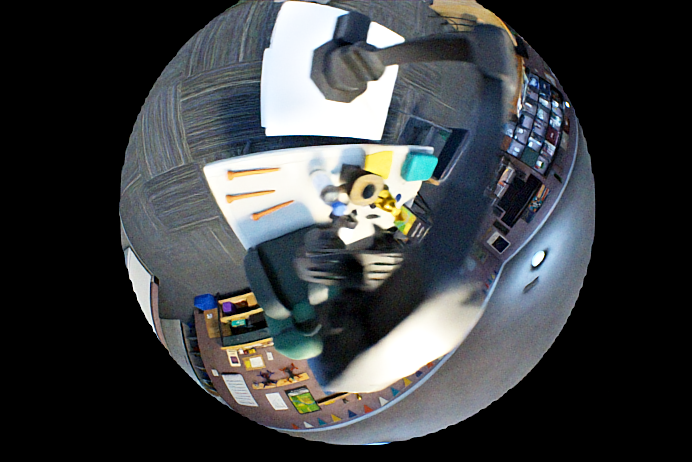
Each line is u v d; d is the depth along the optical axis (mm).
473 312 58
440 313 51
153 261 586
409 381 1130
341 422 557
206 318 1216
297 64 272
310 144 1079
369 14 541
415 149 665
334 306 114
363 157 542
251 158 343
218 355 898
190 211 782
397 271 79
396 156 629
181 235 796
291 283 381
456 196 56
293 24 182
